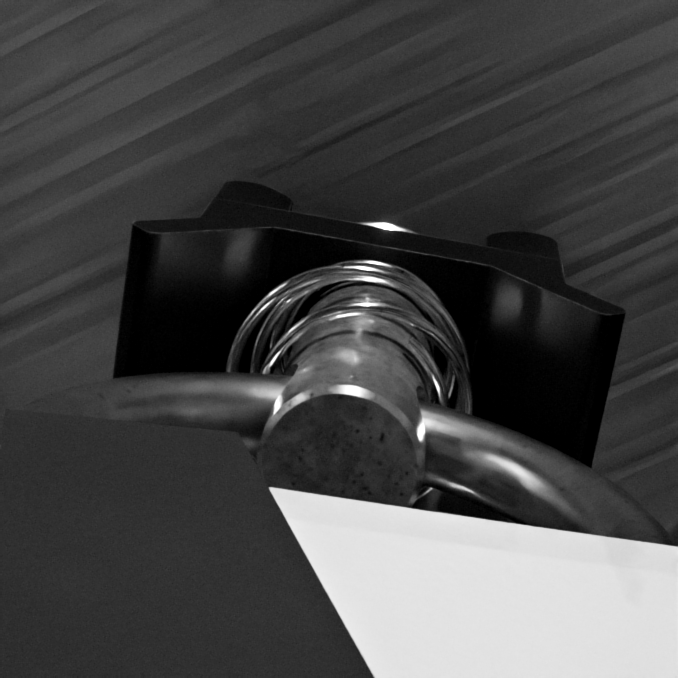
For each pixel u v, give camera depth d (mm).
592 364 146
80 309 174
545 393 150
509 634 57
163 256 147
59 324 175
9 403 178
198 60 166
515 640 57
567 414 148
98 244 172
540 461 128
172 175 169
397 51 164
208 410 131
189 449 66
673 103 163
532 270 154
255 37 165
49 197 171
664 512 176
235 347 144
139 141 169
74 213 171
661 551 68
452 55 164
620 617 60
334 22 164
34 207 171
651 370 171
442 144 166
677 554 67
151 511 55
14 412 69
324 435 127
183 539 52
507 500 129
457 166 167
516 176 167
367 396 126
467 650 56
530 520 128
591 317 145
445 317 143
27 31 166
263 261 154
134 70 166
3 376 177
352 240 154
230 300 153
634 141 165
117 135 168
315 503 67
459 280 154
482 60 164
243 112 167
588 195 167
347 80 165
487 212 168
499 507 130
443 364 156
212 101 167
